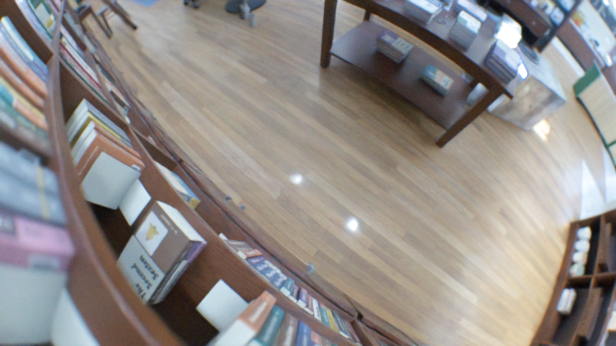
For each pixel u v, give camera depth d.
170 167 0.751
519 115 1.437
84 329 0.067
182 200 0.419
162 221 0.333
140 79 1.614
